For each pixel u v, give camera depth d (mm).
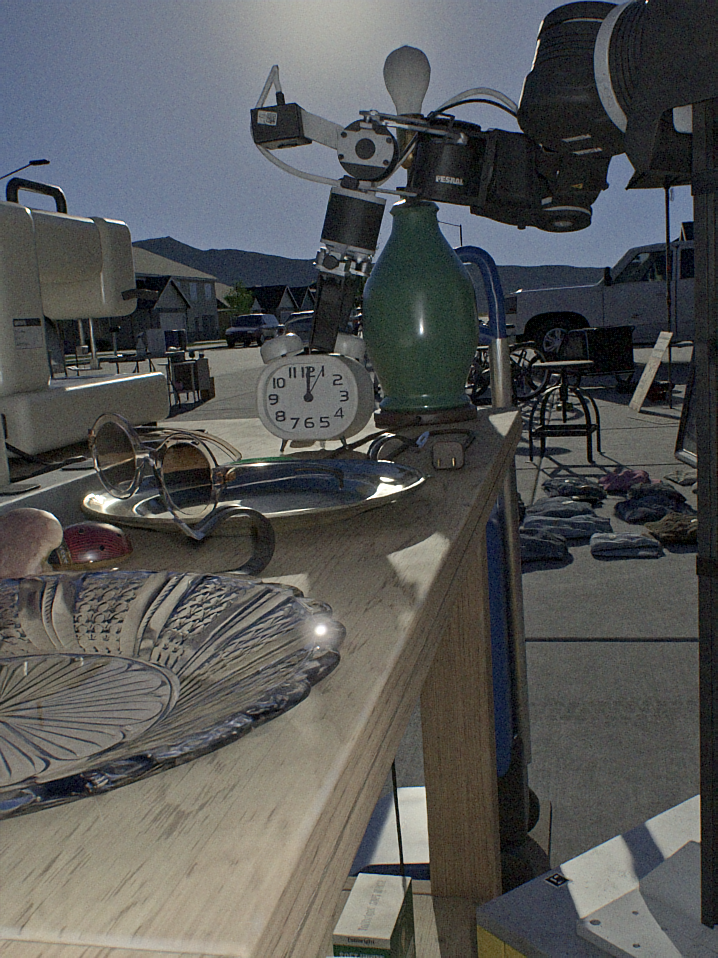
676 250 15309
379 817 1903
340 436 1027
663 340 9323
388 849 1761
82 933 226
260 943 225
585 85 783
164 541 645
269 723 338
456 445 856
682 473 5616
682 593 3460
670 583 3592
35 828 276
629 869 937
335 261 928
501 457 988
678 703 2519
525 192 1005
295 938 250
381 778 363
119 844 264
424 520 658
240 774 301
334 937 1102
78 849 263
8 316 1071
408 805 1914
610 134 817
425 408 1231
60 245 1218
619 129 806
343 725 333
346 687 367
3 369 1070
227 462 935
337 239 985
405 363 1220
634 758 2231
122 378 1321
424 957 1236
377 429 1217
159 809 282
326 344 1012
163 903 235
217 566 567
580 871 939
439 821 1349
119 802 288
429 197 994
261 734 330
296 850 257
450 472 850
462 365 1239
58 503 687
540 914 876
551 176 965
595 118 797
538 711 2527
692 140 734
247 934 222
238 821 272
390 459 938
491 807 1333
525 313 16336
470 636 1298
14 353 1079
